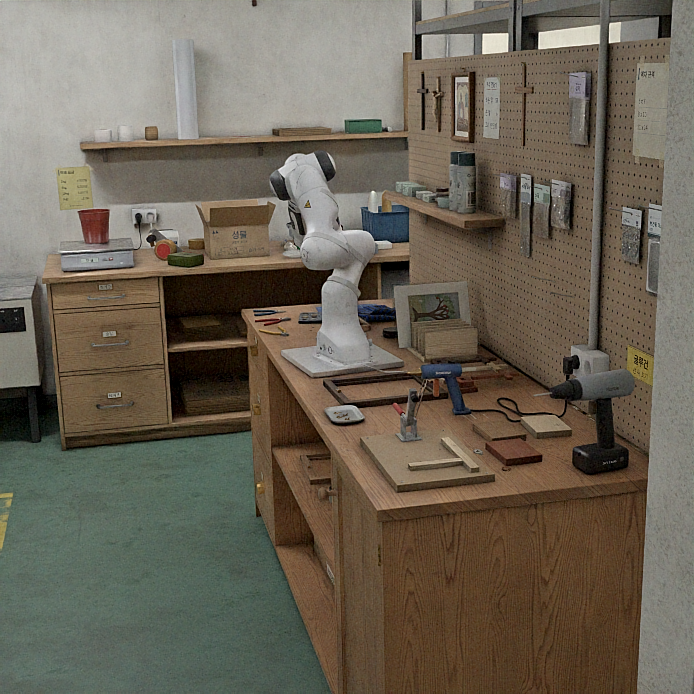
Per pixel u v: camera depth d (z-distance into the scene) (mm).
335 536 2629
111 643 3275
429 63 3679
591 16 3029
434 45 5721
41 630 3364
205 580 3677
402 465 2295
